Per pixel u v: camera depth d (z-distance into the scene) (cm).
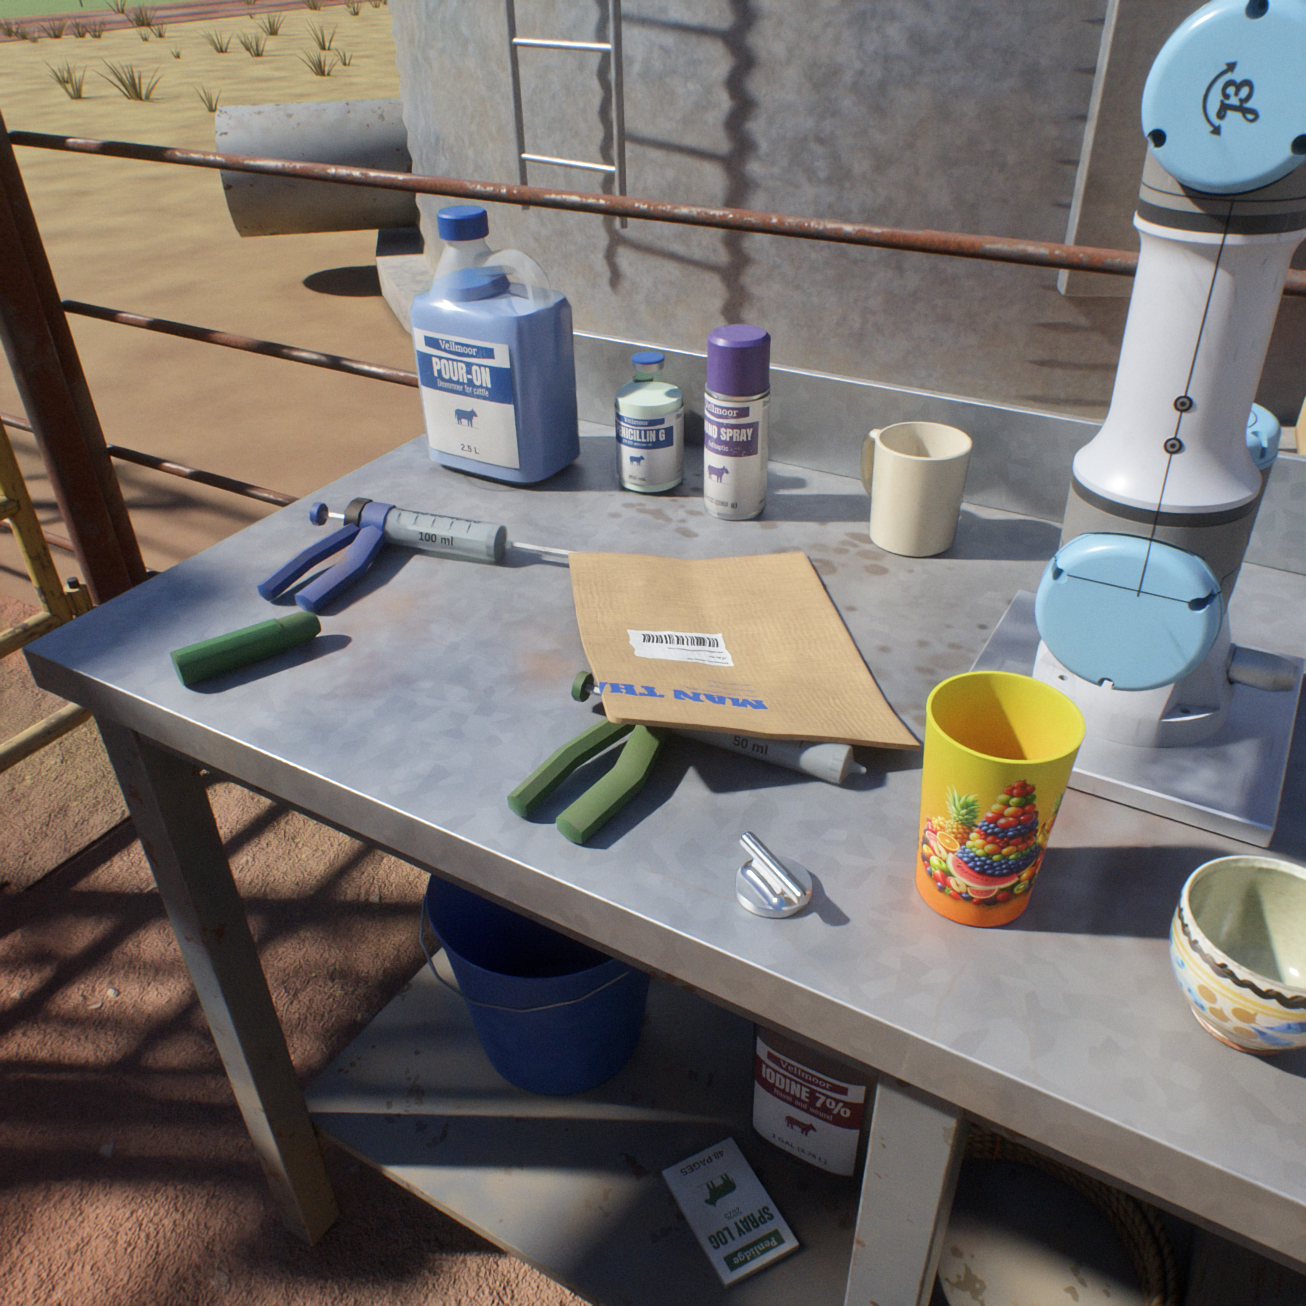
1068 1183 123.3
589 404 125.1
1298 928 57.9
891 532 98.2
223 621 92.3
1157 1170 53.1
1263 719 75.5
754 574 95.8
